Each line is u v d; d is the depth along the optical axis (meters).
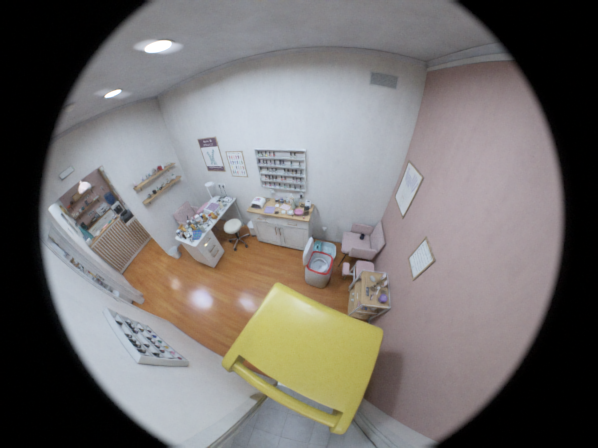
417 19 0.294
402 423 0.381
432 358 0.529
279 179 2.225
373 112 1.324
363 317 1.745
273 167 2.107
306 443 0.649
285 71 1.231
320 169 1.962
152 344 0.588
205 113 1.708
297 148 1.838
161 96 1.543
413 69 0.895
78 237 1.069
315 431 0.768
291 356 0.655
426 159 1.083
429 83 0.869
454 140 0.699
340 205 2.276
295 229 2.308
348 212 2.326
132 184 1.607
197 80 1.372
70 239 0.669
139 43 0.266
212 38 0.568
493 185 0.416
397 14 0.315
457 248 0.647
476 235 0.515
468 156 0.585
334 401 0.461
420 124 1.150
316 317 0.820
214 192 2.801
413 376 0.589
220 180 2.538
